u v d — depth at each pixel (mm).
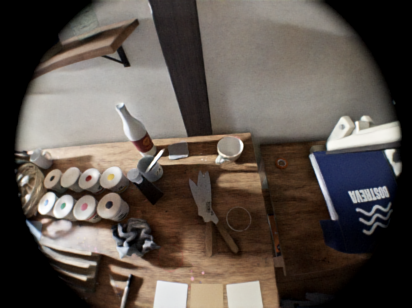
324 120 751
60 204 602
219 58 529
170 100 665
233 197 638
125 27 369
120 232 560
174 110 708
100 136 838
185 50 502
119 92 627
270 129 806
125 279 506
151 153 771
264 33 462
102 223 624
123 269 525
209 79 592
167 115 730
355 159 663
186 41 479
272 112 718
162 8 403
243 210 606
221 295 462
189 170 726
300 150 844
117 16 413
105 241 583
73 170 694
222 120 756
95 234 600
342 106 678
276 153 849
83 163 810
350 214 542
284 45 488
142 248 550
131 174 529
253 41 483
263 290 458
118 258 546
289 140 875
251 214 595
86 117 726
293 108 698
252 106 692
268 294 450
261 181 1129
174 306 453
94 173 673
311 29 441
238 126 789
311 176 757
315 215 657
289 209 684
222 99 663
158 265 527
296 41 476
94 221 615
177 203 646
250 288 465
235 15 425
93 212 584
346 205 562
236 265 508
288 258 581
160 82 599
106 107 685
